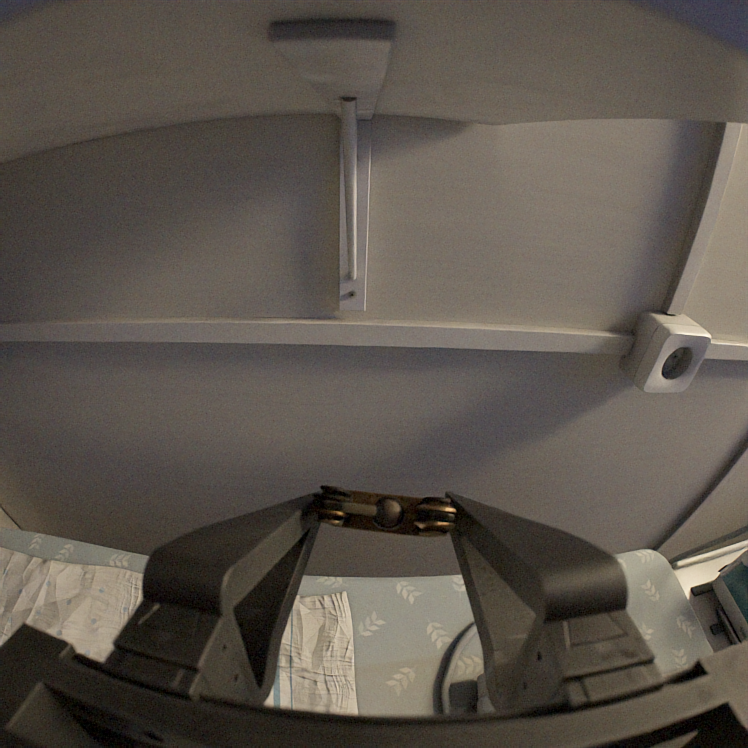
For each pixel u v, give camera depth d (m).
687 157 0.222
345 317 0.315
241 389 0.359
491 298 0.304
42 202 0.244
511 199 0.256
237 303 0.306
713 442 0.424
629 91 0.063
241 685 0.063
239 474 0.434
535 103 0.109
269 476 0.435
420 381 0.353
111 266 0.283
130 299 0.301
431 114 0.197
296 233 0.274
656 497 0.494
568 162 0.237
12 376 0.353
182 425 0.389
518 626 0.081
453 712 0.217
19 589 0.253
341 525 0.117
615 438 0.406
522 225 0.267
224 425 0.387
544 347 0.317
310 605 0.294
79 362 0.341
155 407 0.374
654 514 0.527
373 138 0.234
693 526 0.579
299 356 0.337
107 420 0.388
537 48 0.051
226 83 0.097
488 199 0.257
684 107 0.060
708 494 0.493
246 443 0.402
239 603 0.091
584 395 0.365
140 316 0.311
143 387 0.359
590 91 0.074
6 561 0.273
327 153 0.240
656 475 0.458
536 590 0.060
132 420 0.387
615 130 0.219
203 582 0.061
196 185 0.249
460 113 0.176
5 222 0.250
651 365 0.291
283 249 0.281
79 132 0.156
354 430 0.389
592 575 0.058
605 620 0.053
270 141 0.234
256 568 0.075
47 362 0.341
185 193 0.252
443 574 0.598
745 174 0.221
